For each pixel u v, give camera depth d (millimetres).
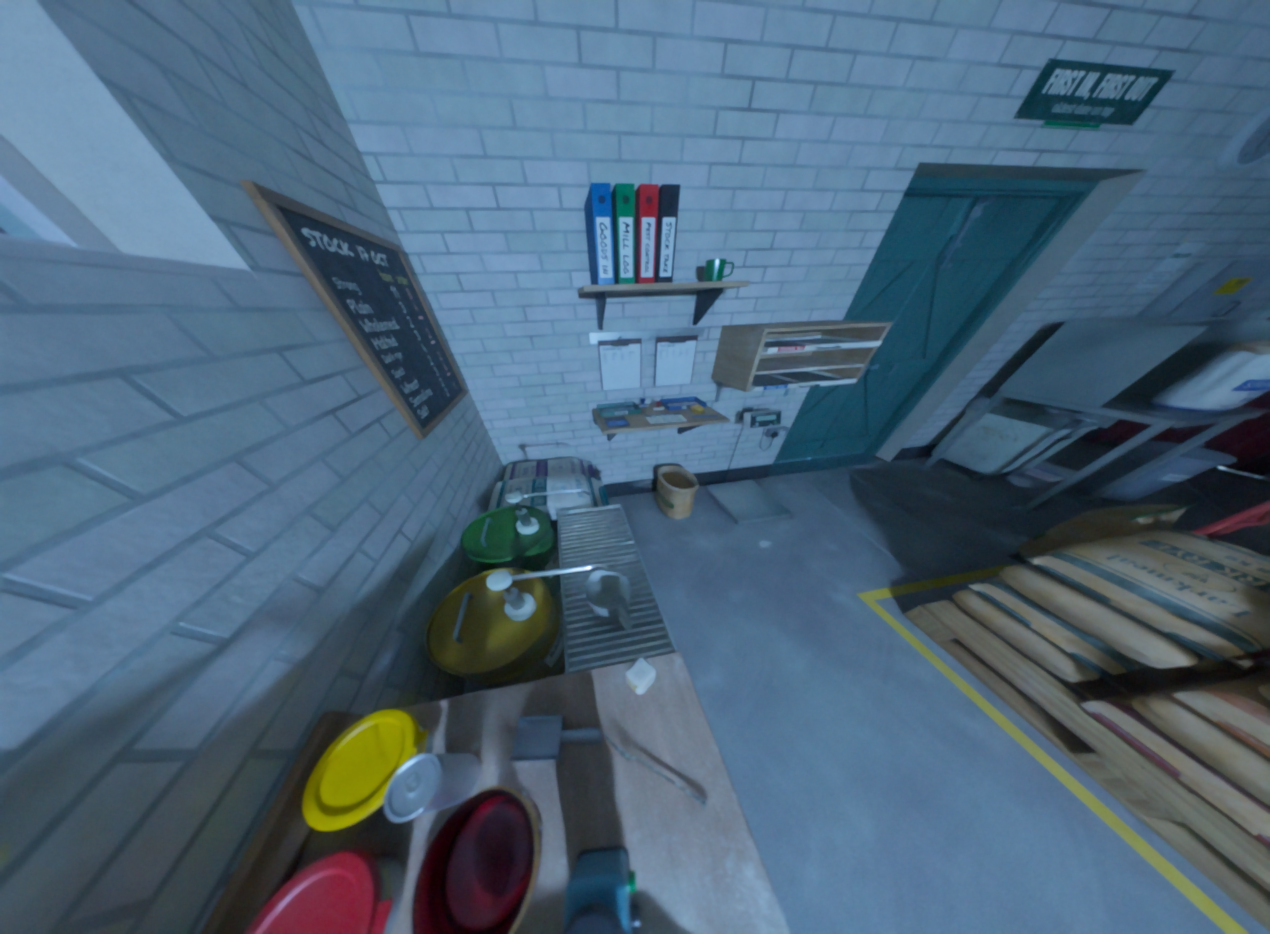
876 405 2309
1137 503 1977
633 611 787
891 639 1249
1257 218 1544
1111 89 1070
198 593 335
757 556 1681
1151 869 734
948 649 1189
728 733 995
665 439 1925
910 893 716
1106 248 1514
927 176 1266
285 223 531
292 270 550
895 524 1877
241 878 311
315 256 598
